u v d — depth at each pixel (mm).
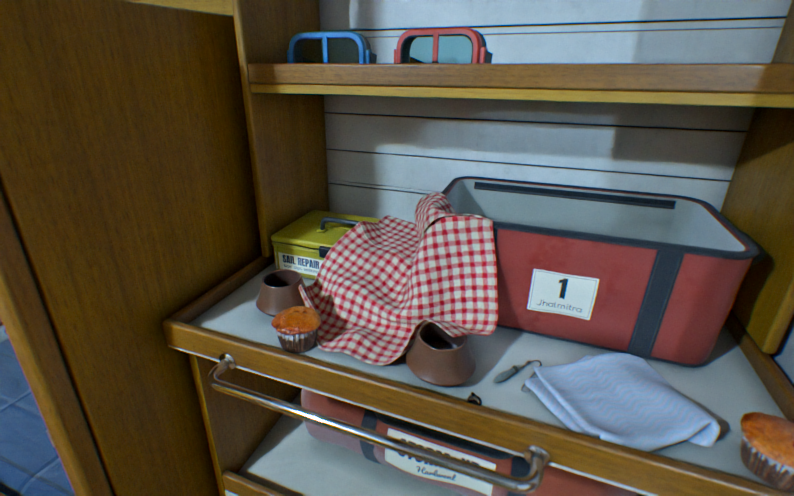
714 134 781
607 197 821
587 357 653
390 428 828
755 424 472
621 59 793
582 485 700
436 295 694
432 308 692
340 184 1130
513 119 903
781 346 633
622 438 494
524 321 707
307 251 870
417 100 965
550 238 633
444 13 878
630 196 807
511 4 827
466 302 693
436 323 599
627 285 615
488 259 673
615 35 783
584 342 681
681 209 780
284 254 900
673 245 572
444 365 576
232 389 606
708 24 728
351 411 848
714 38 732
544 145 899
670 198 783
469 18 864
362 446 861
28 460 974
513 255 663
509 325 722
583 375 613
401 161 1035
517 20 833
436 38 702
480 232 662
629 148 841
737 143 774
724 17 717
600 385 593
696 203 756
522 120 897
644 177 850
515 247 659
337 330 726
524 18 827
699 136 791
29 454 990
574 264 634
